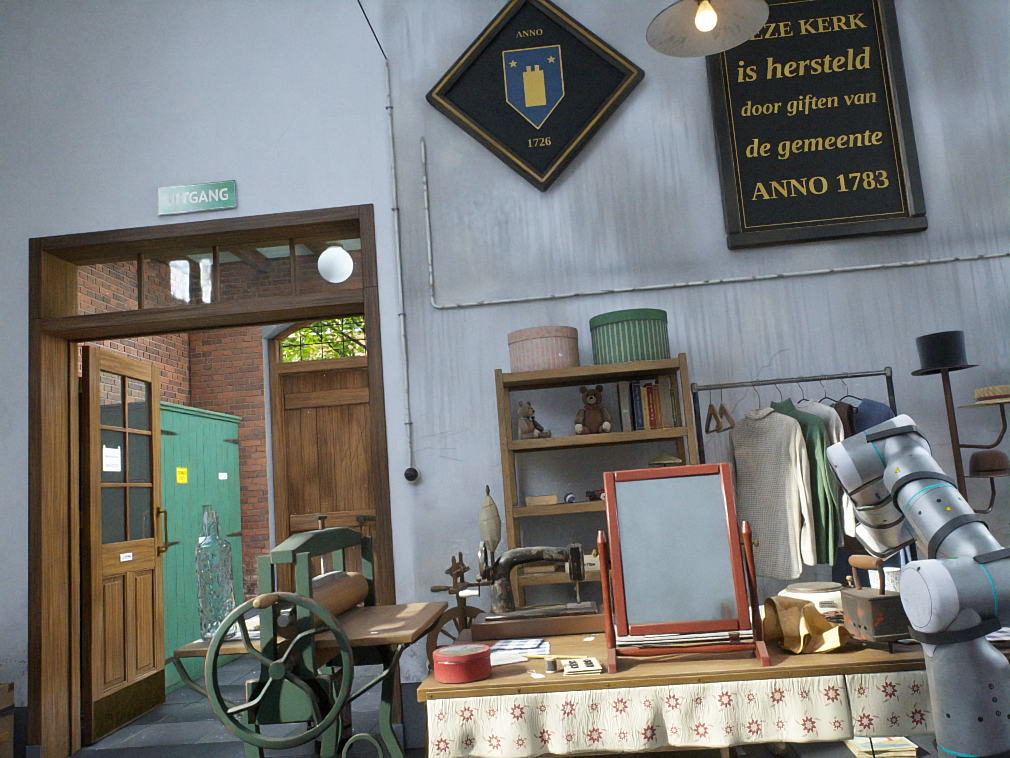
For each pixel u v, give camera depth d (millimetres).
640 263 4113
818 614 1892
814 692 1728
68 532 4384
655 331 3688
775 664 1764
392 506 4055
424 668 3943
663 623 1836
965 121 4078
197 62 4447
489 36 4275
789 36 4182
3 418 4272
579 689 1761
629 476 1930
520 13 4310
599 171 4192
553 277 4140
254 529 7186
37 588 4129
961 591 1349
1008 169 4031
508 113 4244
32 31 4550
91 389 4661
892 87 4090
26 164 4449
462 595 2452
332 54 4391
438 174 4258
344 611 2318
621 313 3676
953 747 1346
